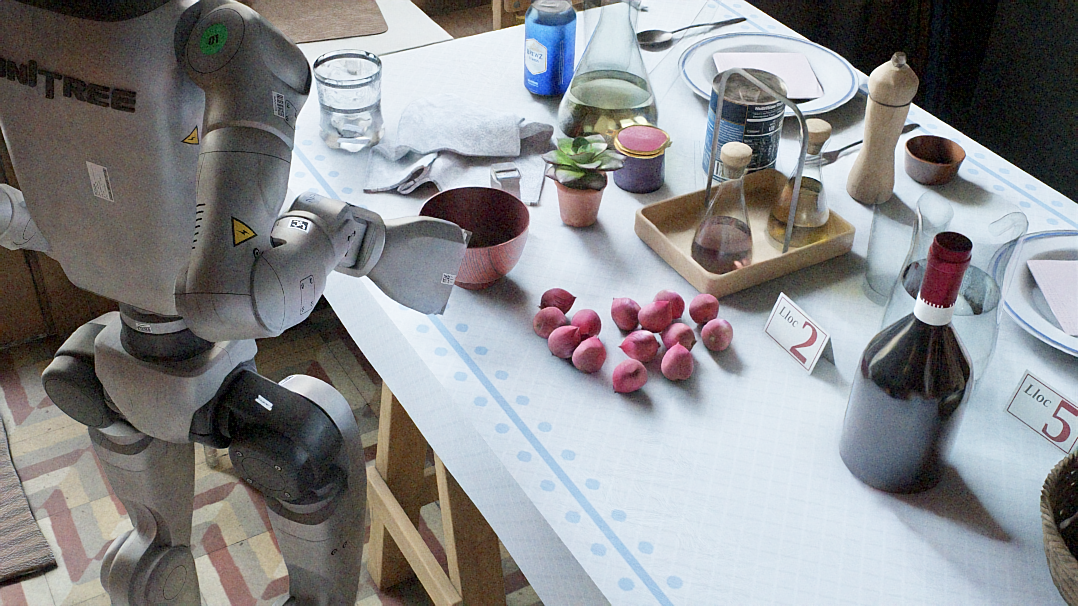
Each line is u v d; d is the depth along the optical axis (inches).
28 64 38.34
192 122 38.35
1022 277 51.57
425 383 47.48
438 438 47.91
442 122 58.87
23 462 83.37
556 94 63.60
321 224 38.75
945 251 37.79
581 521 41.03
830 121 62.90
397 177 56.80
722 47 67.52
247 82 35.72
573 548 40.10
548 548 41.29
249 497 81.45
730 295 51.08
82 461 83.61
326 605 55.04
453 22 87.73
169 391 45.97
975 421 45.44
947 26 114.92
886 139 54.93
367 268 42.38
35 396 88.54
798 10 115.60
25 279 90.33
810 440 44.40
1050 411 44.50
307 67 38.11
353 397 89.40
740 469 43.15
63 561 76.79
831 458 43.71
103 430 53.18
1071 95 101.09
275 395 47.53
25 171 41.68
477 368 46.99
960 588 39.25
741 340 48.77
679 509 41.58
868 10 113.73
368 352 52.64
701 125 62.20
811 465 43.40
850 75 65.22
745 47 67.85
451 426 46.29
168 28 36.80
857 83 64.49
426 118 59.47
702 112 63.26
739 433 44.58
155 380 45.98
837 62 66.39
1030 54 103.45
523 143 59.91
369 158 58.36
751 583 39.17
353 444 49.94
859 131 62.17
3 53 38.61
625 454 43.57
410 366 48.47
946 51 116.11
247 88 35.70
